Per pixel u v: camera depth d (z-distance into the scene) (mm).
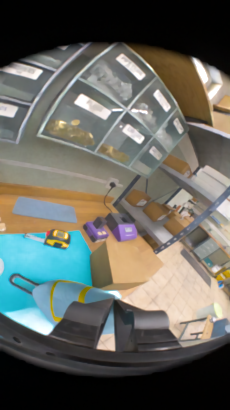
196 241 3301
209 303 1357
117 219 586
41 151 382
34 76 87
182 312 1050
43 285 207
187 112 381
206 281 2029
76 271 322
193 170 1228
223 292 1887
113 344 500
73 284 182
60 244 330
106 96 213
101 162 576
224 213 2618
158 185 1075
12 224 330
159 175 941
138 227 1400
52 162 447
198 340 362
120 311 64
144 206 1022
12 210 373
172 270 1870
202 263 2791
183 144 741
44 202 507
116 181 725
